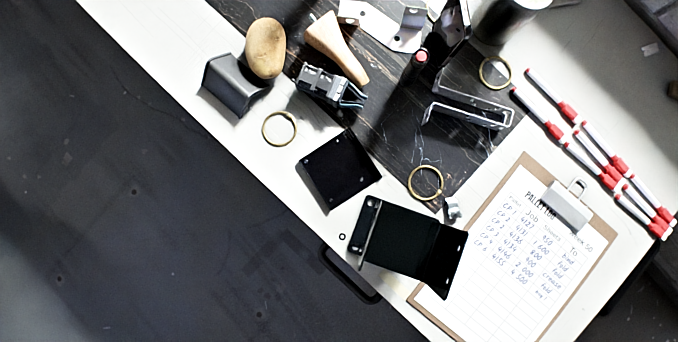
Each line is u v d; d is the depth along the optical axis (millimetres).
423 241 559
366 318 1503
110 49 1541
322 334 1500
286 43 648
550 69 648
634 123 645
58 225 1515
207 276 1508
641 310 1502
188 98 646
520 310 629
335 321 1502
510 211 635
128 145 1527
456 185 640
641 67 648
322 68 647
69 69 1538
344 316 1503
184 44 649
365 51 648
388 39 646
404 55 648
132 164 1524
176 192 1520
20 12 1548
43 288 1506
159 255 1511
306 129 644
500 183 638
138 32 650
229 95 623
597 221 636
